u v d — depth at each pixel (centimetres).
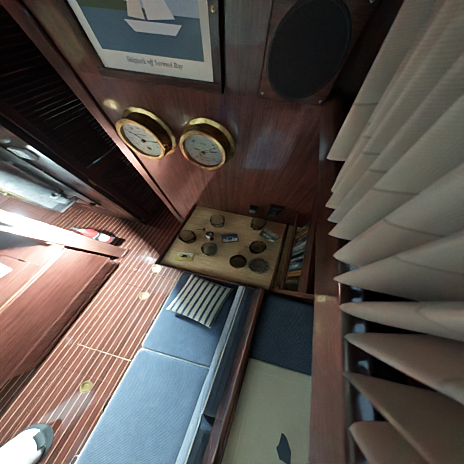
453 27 5.7
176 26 29.7
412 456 6.7
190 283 116.1
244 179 68.4
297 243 81.5
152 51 34.0
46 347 128.0
